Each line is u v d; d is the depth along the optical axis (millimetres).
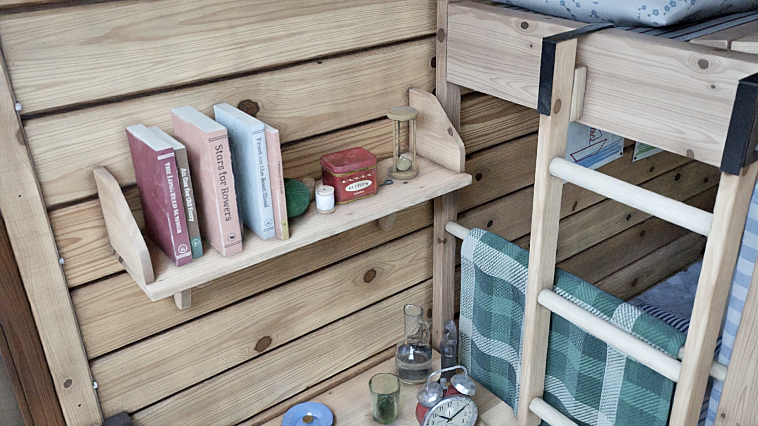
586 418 1293
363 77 1270
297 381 1448
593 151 1807
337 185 1177
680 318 2035
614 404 1219
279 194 1048
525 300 1320
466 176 1286
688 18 1141
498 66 1210
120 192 982
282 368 1408
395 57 1299
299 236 1094
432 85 1382
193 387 1296
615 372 1199
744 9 1223
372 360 1575
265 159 1033
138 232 967
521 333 1351
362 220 1159
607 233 2009
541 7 1248
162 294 975
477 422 1389
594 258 2014
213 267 1017
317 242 1345
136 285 1139
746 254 1026
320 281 1386
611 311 1170
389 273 1502
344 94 1257
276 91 1169
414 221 1492
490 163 1578
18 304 1034
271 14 1112
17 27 903
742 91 800
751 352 958
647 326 1122
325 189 1159
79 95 978
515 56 1172
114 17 970
